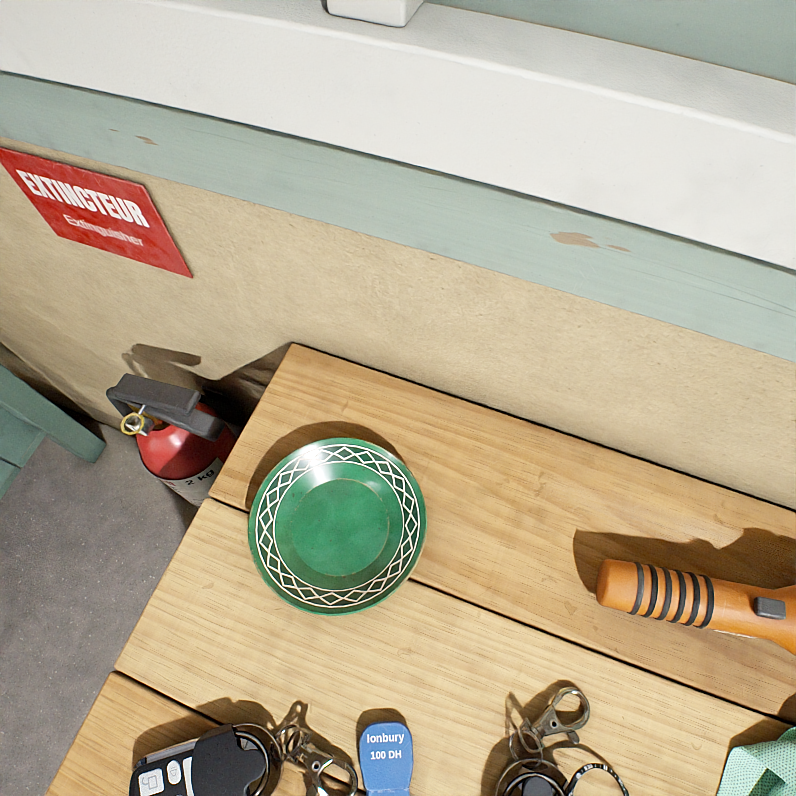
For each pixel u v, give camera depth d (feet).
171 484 2.102
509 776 1.022
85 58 0.691
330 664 1.160
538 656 1.163
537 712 1.112
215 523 1.307
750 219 0.543
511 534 1.288
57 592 3.525
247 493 1.342
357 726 1.104
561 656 1.162
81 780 1.055
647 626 1.187
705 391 1.067
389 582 1.181
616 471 1.359
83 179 1.224
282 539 1.256
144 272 1.555
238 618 1.205
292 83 0.612
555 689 1.132
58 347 2.678
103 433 4.070
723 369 0.991
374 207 0.881
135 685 1.142
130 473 3.918
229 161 0.913
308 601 1.161
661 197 0.562
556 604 1.213
